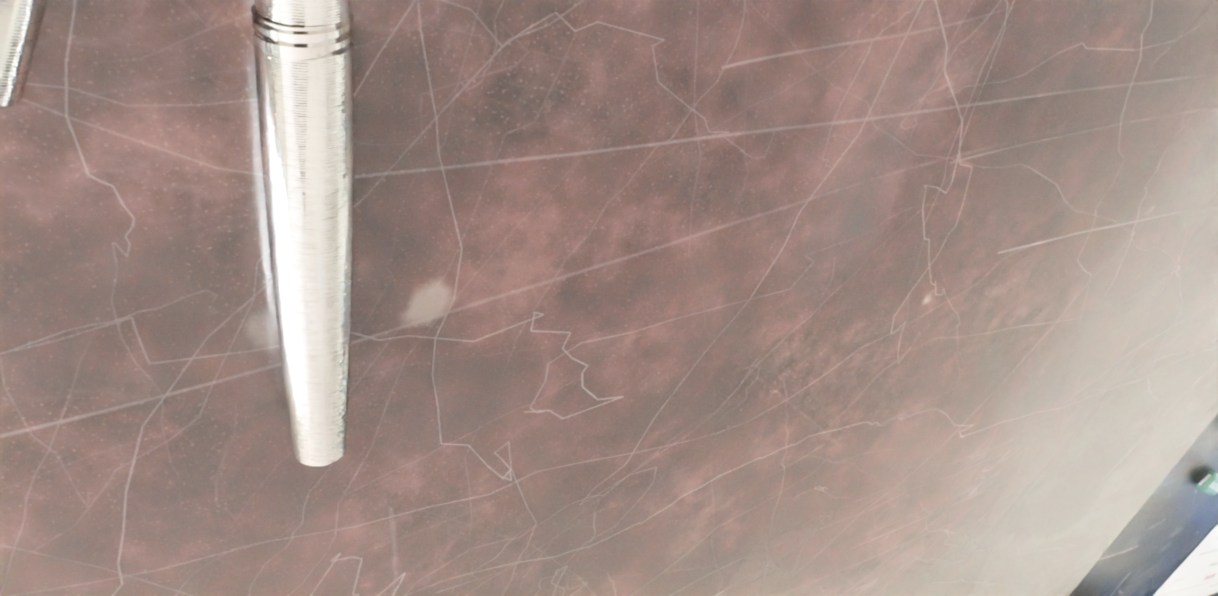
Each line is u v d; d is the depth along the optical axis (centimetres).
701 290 19.6
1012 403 29.4
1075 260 25.9
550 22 14.4
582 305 18.3
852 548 30.2
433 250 15.9
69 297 13.5
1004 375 28.0
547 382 19.1
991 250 23.7
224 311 14.8
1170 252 28.2
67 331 13.8
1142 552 84.2
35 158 12.2
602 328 18.9
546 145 15.7
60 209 12.7
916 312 23.8
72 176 12.6
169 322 14.5
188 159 13.1
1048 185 23.2
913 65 18.6
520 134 15.4
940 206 21.7
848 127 18.8
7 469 14.7
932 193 21.3
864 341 23.5
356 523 19.0
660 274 18.8
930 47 18.5
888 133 19.4
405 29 13.5
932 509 31.3
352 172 13.3
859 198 20.2
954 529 33.1
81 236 13.1
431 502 19.7
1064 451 33.5
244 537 17.8
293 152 12.5
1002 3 18.7
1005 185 22.4
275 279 14.0
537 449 20.2
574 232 17.1
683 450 22.7
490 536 21.3
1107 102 22.3
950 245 22.8
